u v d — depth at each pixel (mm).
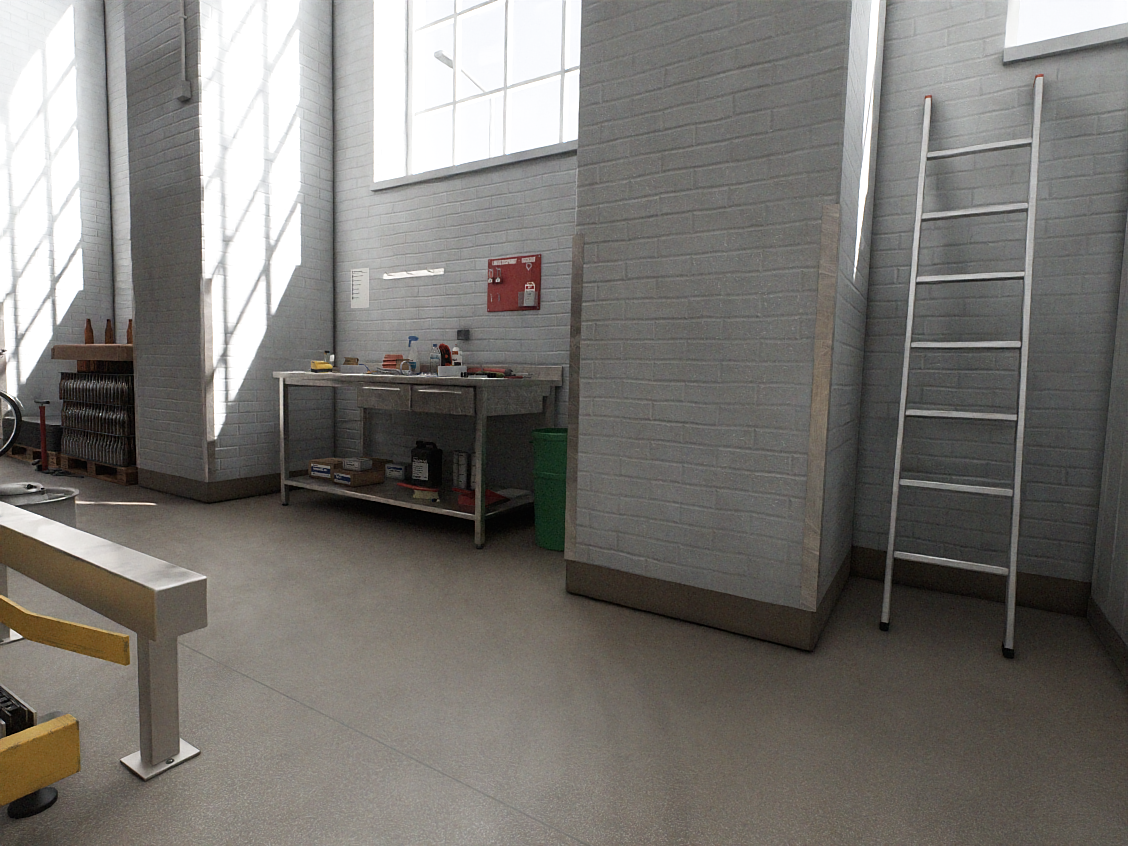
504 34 4201
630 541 2397
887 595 2281
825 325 1976
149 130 4199
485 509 3312
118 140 6517
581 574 2526
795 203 2007
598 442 2449
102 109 6558
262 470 4361
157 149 4156
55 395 6367
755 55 2049
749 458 2132
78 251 6457
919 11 2635
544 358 3764
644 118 2271
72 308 6444
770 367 2077
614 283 2374
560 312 3685
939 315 2656
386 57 4502
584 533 2507
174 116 4018
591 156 2397
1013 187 2496
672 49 2200
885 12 2686
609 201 2366
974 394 2604
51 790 1281
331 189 4698
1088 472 2418
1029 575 2536
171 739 1415
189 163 3952
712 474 2206
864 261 2606
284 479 4044
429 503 3426
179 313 4118
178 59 3955
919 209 2509
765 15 2025
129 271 6543
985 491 2209
